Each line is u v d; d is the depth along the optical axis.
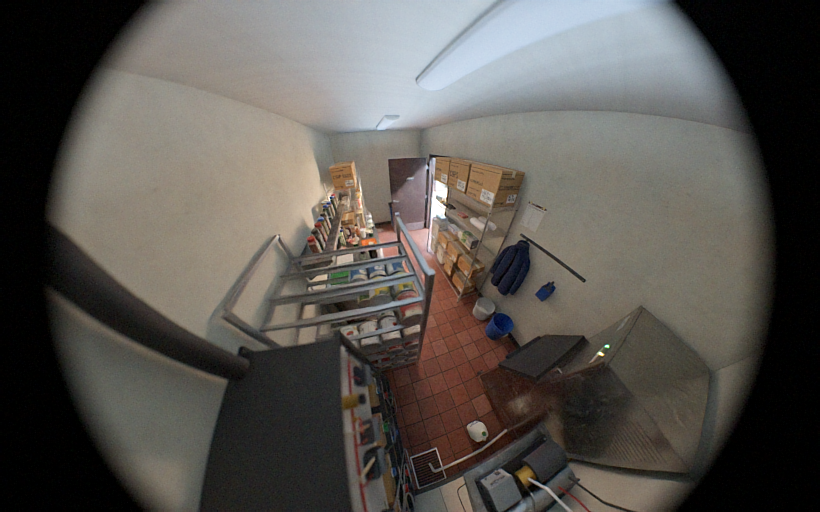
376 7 0.208
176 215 0.285
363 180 3.807
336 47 0.350
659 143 0.356
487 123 1.555
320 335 1.095
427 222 4.434
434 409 1.366
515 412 0.949
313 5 0.168
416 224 4.380
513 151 1.365
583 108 0.636
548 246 1.257
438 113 1.568
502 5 0.165
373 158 3.530
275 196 0.914
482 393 1.451
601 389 0.400
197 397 0.230
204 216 0.392
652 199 0.468
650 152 0.412
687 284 0.338
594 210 0.819
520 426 0.882
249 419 0.270
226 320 0.409
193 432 0.173
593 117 0.628
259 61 0.302
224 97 0.413
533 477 0.365
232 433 0.229
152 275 0.205
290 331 0.825
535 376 0.792
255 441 0.232
